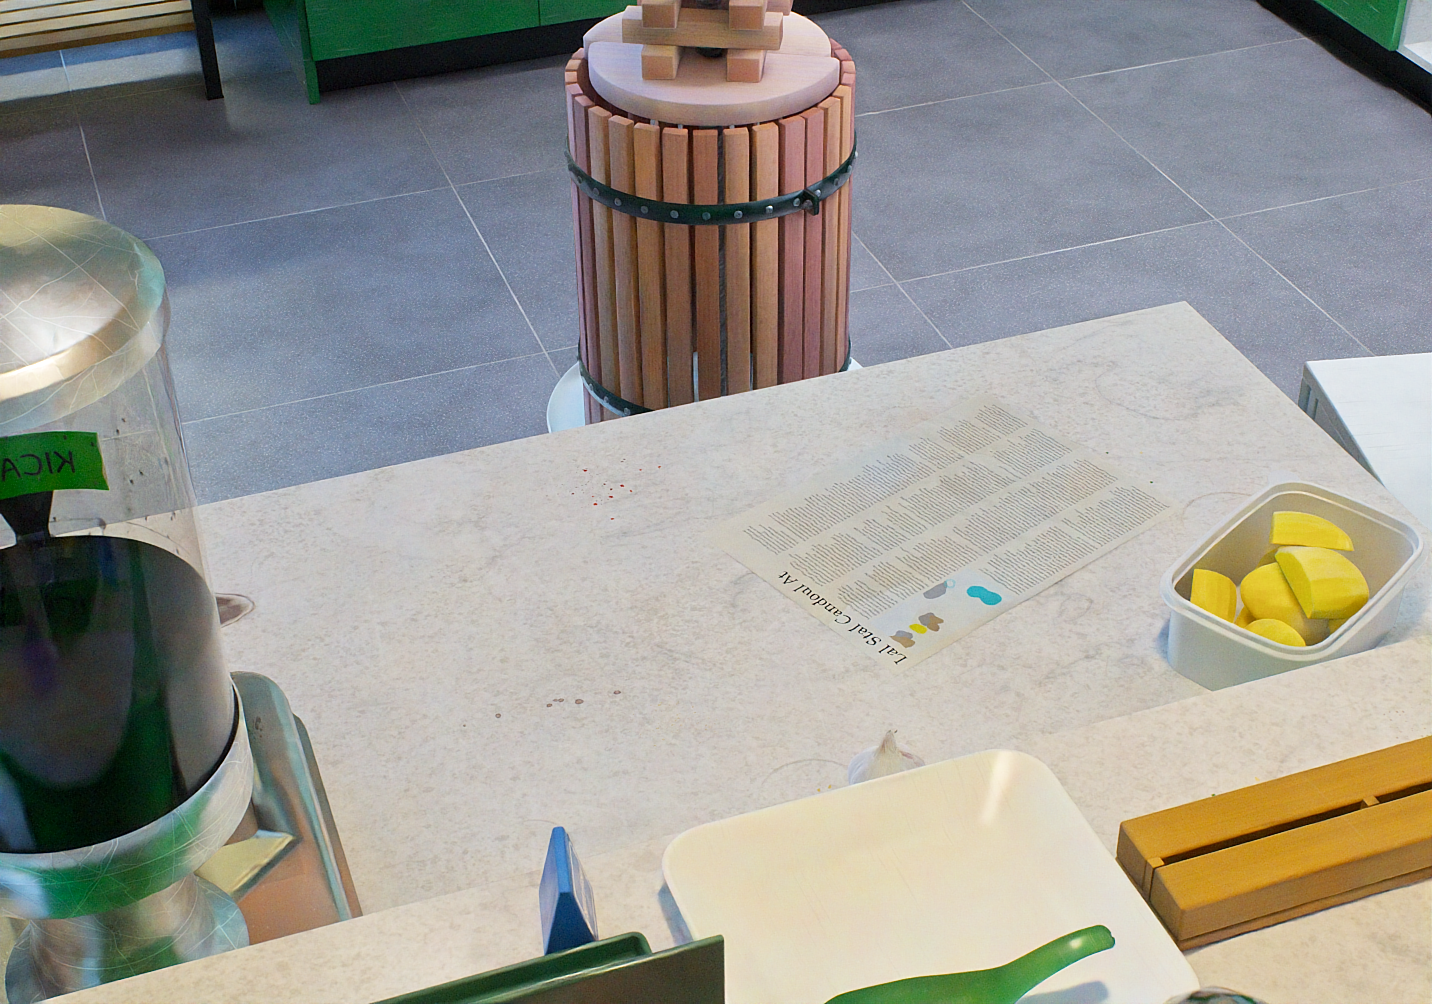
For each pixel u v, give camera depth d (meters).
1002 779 1.041
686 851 1.000
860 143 3.914
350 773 1.369
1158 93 4.067
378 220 3.701
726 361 2.602
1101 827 1.038
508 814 1.337
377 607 1.508
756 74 2.456
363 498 1.616
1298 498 1.502
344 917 1.211
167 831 1.039
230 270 3.566
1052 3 4.425
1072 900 0.986
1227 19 4.345
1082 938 0.928
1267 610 1.419
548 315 3.431
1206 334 1.790
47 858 1.015
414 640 1.477
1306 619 1.411
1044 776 1.035
